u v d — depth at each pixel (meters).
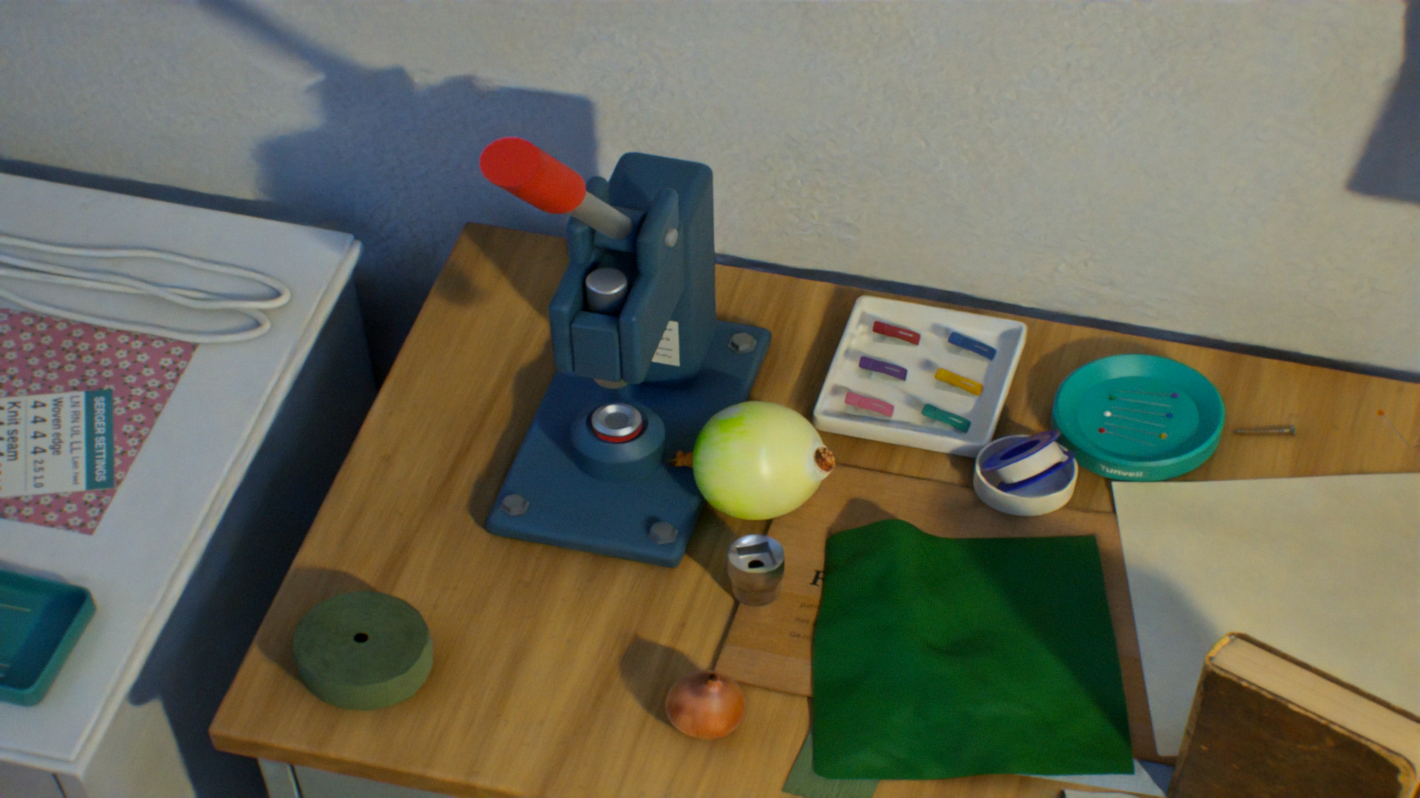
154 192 2.084
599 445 1.806
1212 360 1.902
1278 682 1.554
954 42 1.751
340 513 1.834
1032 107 1.785
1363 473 1.846
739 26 1.784
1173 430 1.851
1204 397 1.860
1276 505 1.831
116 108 2.007
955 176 1.860
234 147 2.015
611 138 1.908
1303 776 1.593
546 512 1.814
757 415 1.783
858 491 1.837
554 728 1.739
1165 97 1.750
